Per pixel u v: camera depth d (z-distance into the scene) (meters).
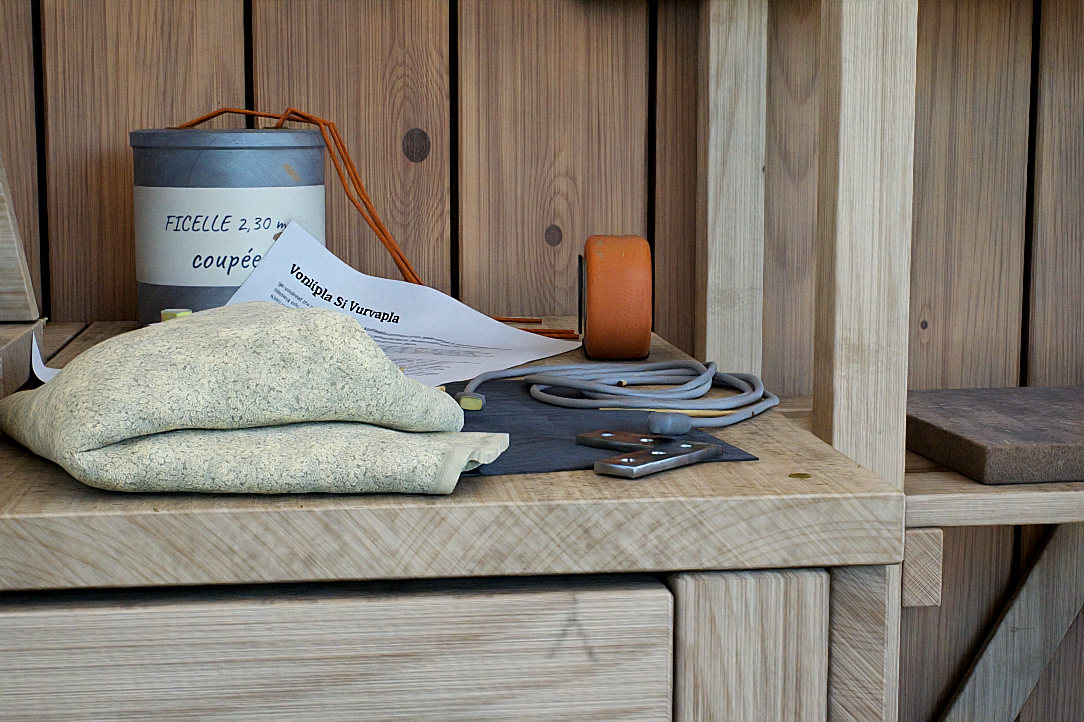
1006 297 1.309
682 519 0.642
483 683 0.638
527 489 0.654
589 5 1.242
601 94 1.251
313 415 0.655
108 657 0.620
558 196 1.257
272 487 0.634
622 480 0.670
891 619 0.936
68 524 0.614
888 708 0.942
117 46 1.205
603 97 1.252
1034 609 1.321
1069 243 1.309
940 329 1.305
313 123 1.110
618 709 0.646
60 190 1.213
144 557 0.619
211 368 0.646
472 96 1.240
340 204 1.238
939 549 0.934
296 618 0.627
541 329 1.127
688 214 1.270
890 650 0.938
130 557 0.618
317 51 1.223
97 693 0.621
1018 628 1.321
